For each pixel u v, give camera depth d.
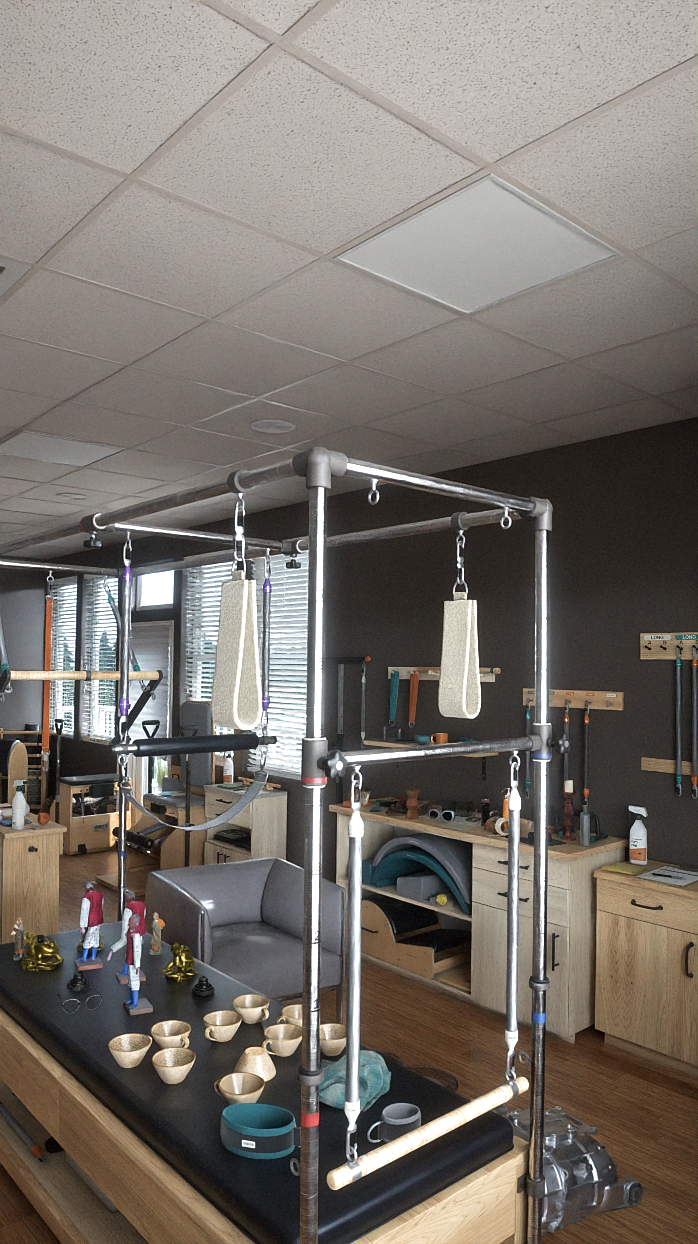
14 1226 2.433
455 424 4.092
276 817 6.020
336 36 1.526
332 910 3.687
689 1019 3.390
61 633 9.552
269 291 2.625
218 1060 2.208
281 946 3.629
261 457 4.806
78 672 2.984
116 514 2.094
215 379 3.476
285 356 3.205
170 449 4.644
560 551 4.416
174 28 1.507
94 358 3.223
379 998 4.261
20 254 2.388
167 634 7.479
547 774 1.916
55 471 5.201
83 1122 2.097
